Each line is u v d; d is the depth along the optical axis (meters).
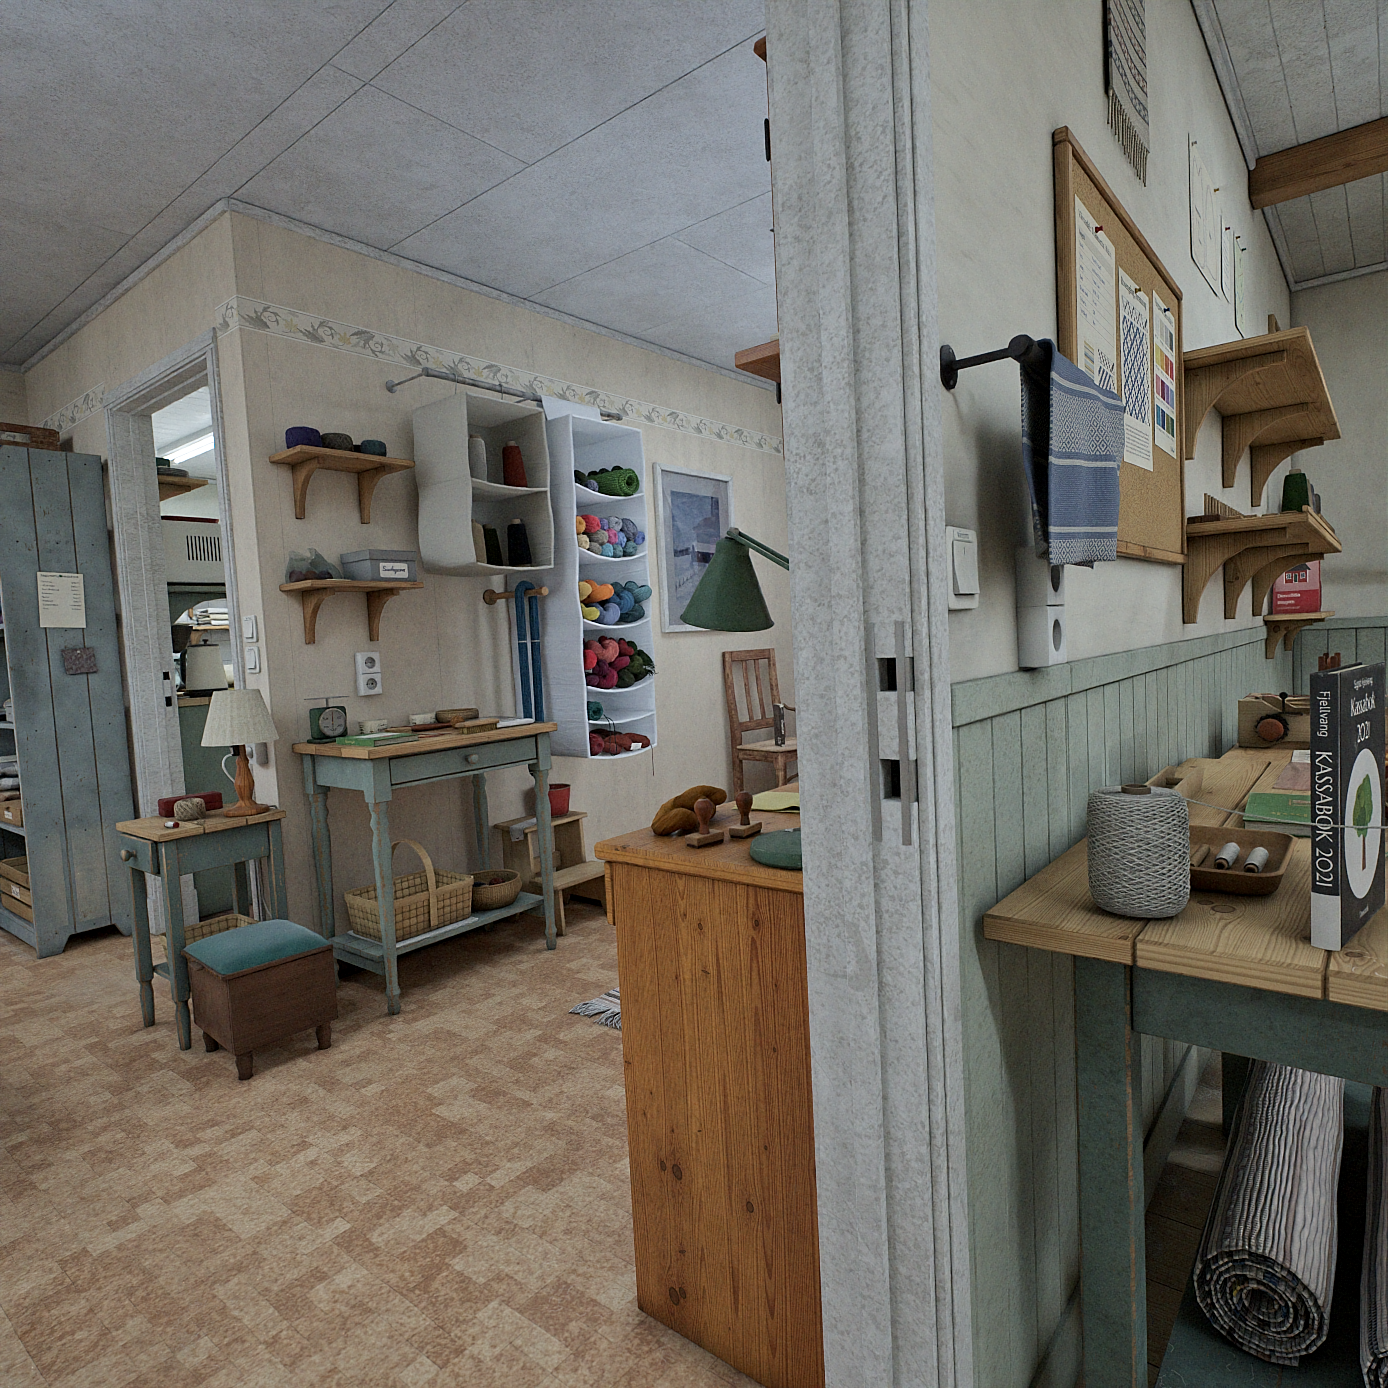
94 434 3.374
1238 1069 1.692
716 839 1.270
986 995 0.947
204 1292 1.437
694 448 4.224
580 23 1.897
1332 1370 0.978
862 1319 0.873
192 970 2.301
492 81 2.076
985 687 0.921
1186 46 1.853
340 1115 1.968
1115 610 1.383
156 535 3.342
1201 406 1.764
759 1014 1.154
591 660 3.107
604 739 3.276
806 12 0.808
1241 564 2.225
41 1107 2.074
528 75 2.061
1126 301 1.379
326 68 2.000
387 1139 1.862
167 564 3.489
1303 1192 1.099
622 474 3.204
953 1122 0.836
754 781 4.620
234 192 2.514
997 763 0.973
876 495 0.803
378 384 2.912
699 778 4.255
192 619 6.335
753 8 1.878
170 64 1.960
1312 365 1.790
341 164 2.394
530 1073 2.117
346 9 1.820
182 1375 1.272
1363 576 3.584
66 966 3.049
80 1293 1.450
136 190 2.472
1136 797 0.857
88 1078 2.208
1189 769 1.674
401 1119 1.938
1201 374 1.759
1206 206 2.039
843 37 0.787
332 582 2.577
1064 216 1.124
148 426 3.320
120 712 3.338
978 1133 0.929
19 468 3.093
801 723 0.876
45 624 3.146
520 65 2.024
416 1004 2.566
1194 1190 1.564
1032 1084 1.067
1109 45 1.316
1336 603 3.647
